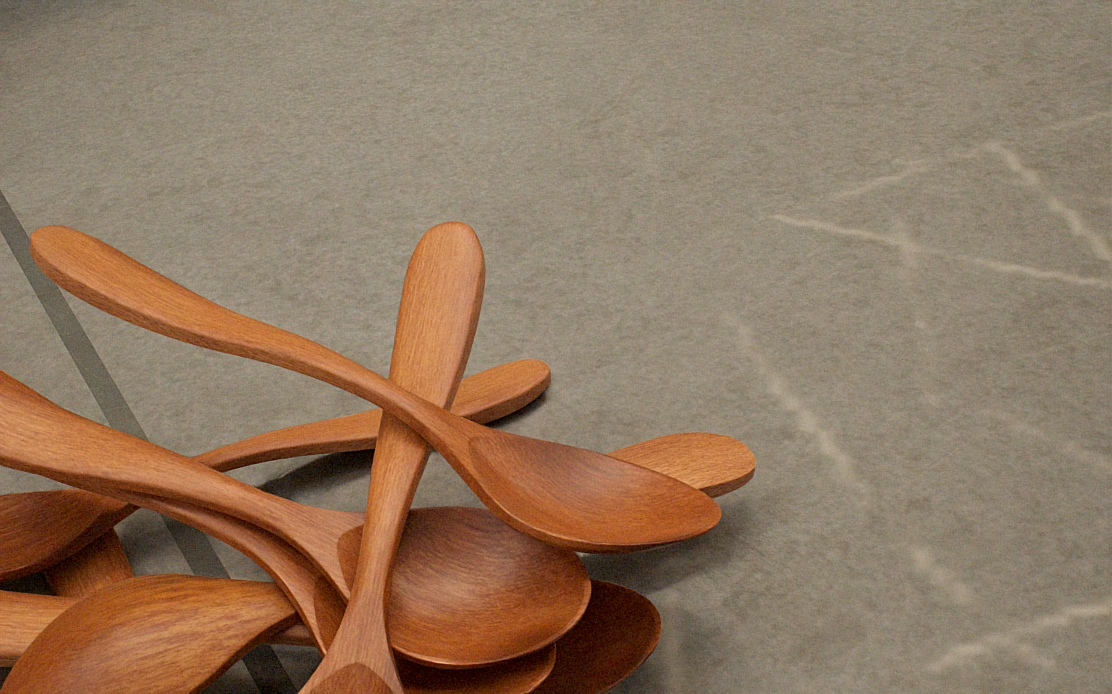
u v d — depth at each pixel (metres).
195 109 0.687
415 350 0.416
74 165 0.653
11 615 0.399
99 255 0.426
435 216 0.588
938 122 0.612
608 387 0.488
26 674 0.374
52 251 0.421
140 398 0.507
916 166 0.585
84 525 0.433
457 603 0.380
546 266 0.551
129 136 0.671
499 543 0.385
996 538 0.416
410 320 0.424
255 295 0.553
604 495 0.390
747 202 0.575
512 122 0.647
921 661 0.383
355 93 0.685
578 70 0.683
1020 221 0.546
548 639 0.355
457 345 0.415
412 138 0.644
